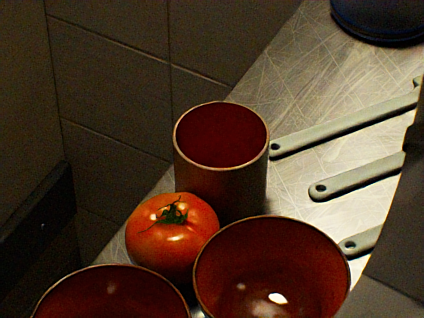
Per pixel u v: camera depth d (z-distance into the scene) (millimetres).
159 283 933
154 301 942
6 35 1630
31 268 1954
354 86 1167
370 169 1085
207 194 1011
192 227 978
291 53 1198
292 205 1067
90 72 1733
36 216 1851
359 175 1080
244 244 978
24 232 1836
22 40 1671
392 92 1161
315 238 965
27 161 1811
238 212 1029
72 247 2062
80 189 1950
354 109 1146
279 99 1155
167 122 1719
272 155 1099
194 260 969
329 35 1216
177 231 971
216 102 1039
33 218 1845
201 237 976
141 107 1727
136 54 1654
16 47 1664
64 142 1884
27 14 1658
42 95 1777
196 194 1017
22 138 1772
